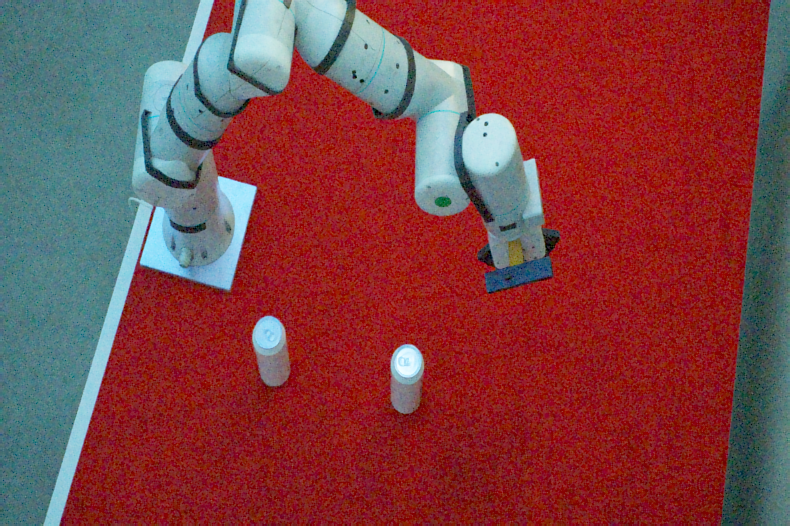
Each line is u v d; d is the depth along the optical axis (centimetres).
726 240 251.5
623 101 263.4
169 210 233.8
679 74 266.0
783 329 253.5
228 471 233.0
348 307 245.4
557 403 238.4
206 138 198.7
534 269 208.7
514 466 233.8
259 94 184.6
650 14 271.6
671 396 239.1
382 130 260.3
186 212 232.2
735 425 282.8
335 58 187.8
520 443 235.4
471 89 206.2
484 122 196.0
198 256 245.5
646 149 259.2
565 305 246.0
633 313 245.5
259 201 254.0
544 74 265.7
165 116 201.2
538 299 246.4
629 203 254.5
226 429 236.0
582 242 251.1
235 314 244.7
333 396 238.6
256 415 237.1
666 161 258.2
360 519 229.8
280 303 245.6
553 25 270.4
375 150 258.6
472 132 196.0
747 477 262.0
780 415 243.5
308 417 237.0
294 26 184.8
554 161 257.9
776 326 260.1
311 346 242.3
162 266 246.9
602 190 255.5
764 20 271.3
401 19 270.6
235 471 233.0
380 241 250.8
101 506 230.3
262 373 235.1
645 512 230.7
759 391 265.0
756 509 249.3
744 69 266.6
